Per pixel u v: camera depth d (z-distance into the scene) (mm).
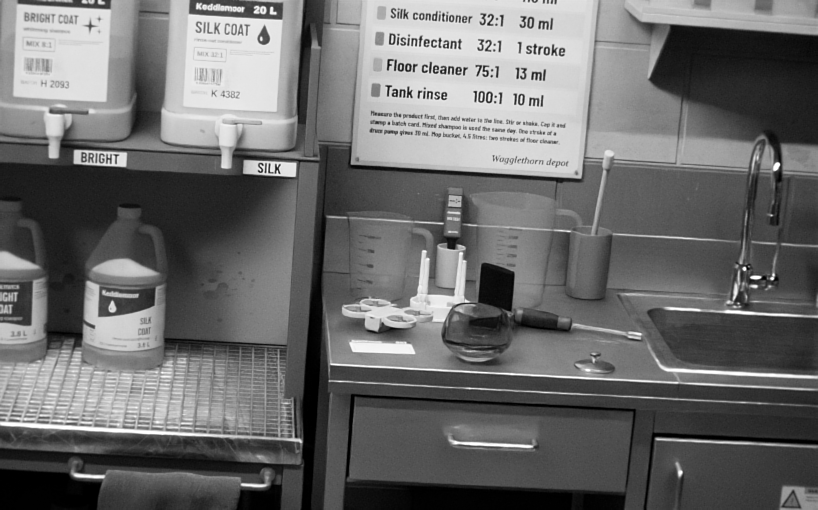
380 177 4118
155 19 4018
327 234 4122
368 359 3595
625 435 3624
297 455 3607
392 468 3614
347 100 4078
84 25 3670
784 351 4094
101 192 4041
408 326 3721
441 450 3611
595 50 4083
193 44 3692
